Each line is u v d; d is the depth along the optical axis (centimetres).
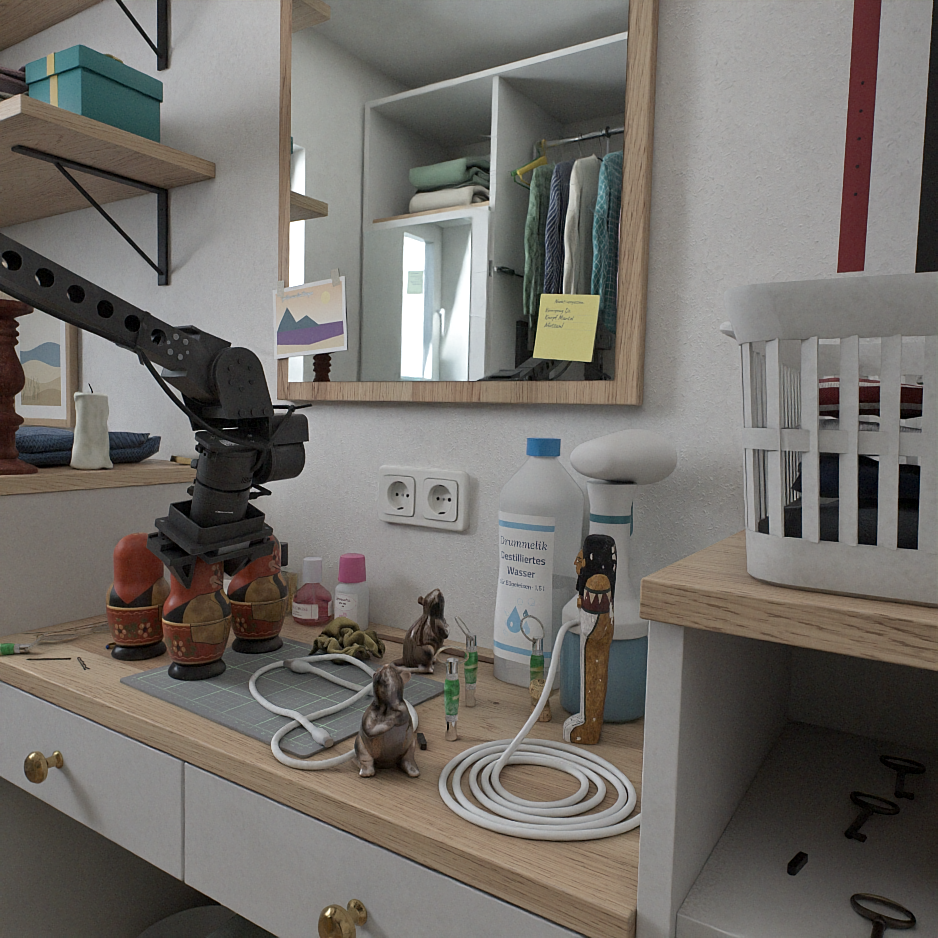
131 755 74.7
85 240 145.4
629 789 60.2
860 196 67.7
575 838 53.5
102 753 77.5
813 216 74.7
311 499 114.8
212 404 80.2
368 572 109.0
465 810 56.3
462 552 99.7
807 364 40.5
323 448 112.9
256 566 91.5
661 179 82.9
